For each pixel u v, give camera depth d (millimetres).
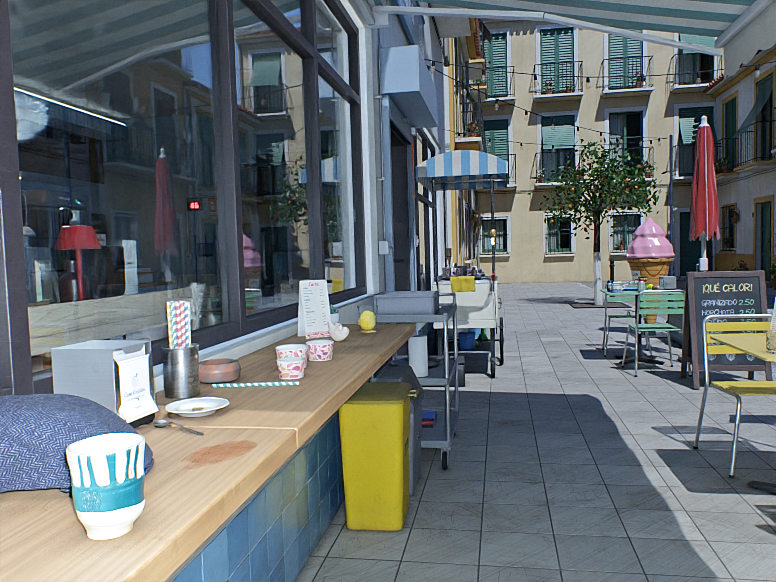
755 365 5267
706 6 3242
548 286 19965
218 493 819
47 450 804
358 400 2762
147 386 1169
